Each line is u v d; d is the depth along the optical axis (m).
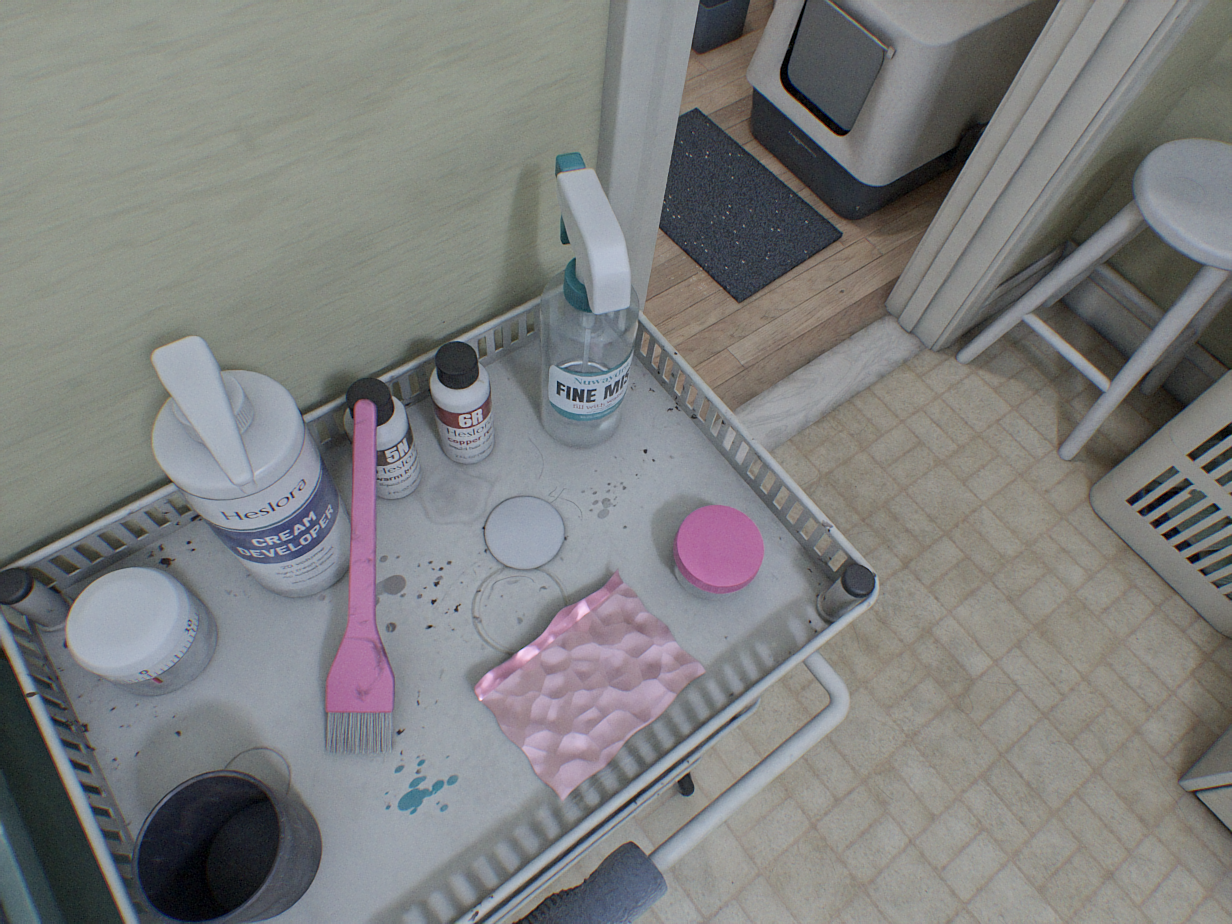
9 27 0.303
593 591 0.550
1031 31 1.578
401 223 0.496
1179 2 1.016
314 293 0.495
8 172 0.340
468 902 0.460
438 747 0.496
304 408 0.572
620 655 0.530
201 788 0.408
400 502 0.567
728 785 1.222
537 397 0.616
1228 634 1.391
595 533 0.569
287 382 0.541
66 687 0.494
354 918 0.452
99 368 0.441
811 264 1.714
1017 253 1.412
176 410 0.382
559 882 1.143
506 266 0.591
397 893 0.459
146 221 0.394
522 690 0.514
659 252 1.694
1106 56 1.107
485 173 0.507
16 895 0.389
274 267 0.462
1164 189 1.226
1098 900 1.193
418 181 0.479
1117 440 1.572
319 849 0.457
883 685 1.312
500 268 0.588
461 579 0.546
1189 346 1.494
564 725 0.506
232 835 0.461
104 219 0.380
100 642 0.447
